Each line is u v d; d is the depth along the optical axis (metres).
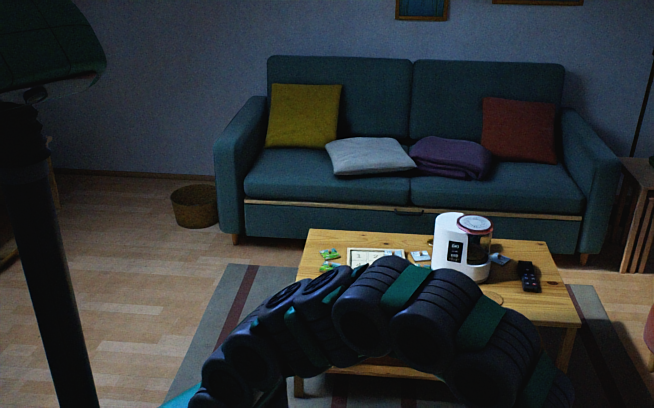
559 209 2.881
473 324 0.645
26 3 0.609
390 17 3.420
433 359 0.653
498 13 3.353
